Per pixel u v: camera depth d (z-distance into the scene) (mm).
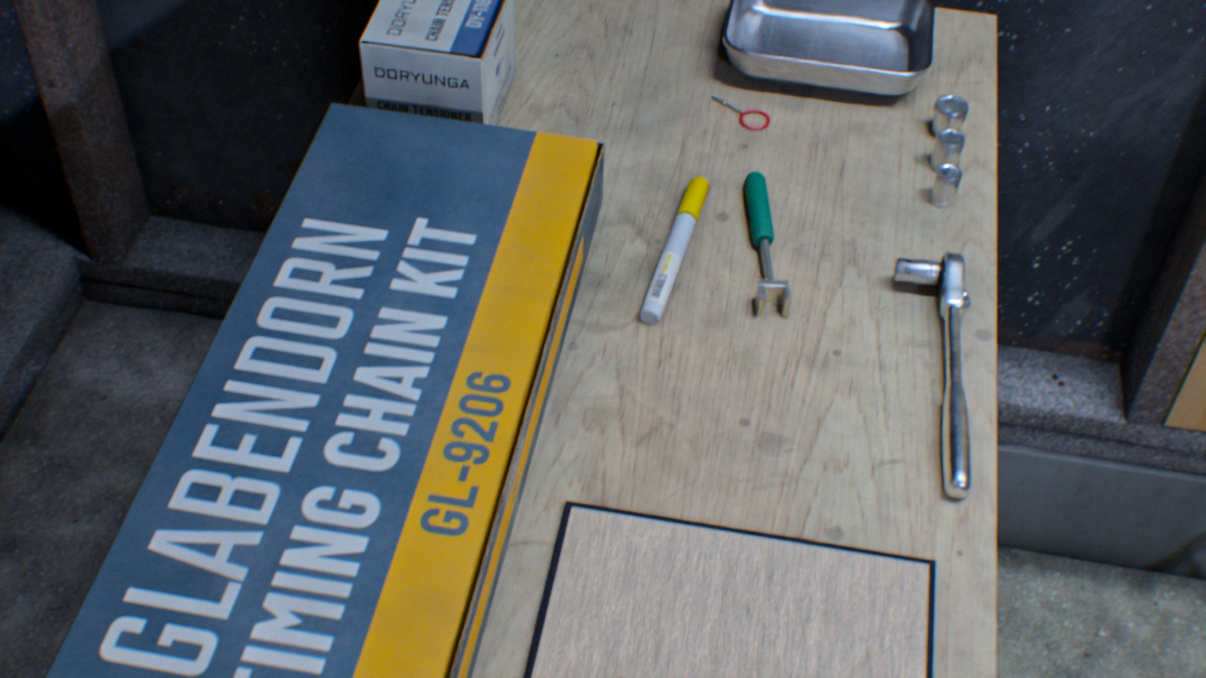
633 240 1063
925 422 954
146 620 770
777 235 1071
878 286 1038
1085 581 1833
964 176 1121
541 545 880
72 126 1635
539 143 1043
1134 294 1644
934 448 939
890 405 963
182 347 1800
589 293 1025
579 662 822
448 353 904
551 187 1011
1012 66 1465
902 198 1102
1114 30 1416
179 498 825
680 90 1184
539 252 967
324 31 1589
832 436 944
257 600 781
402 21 1079
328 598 782
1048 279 1650
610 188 1100
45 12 1526
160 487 829
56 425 1711
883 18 1231
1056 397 1682
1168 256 1584
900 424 952
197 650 759
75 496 1643
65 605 1548
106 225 1739
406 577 792
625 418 949
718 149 1135
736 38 1209
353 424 864
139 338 1808
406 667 755
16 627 1528
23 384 1719
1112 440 1695
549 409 952
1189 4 1382
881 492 914
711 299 1024
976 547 888
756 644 833
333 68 1623
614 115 1159
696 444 936
